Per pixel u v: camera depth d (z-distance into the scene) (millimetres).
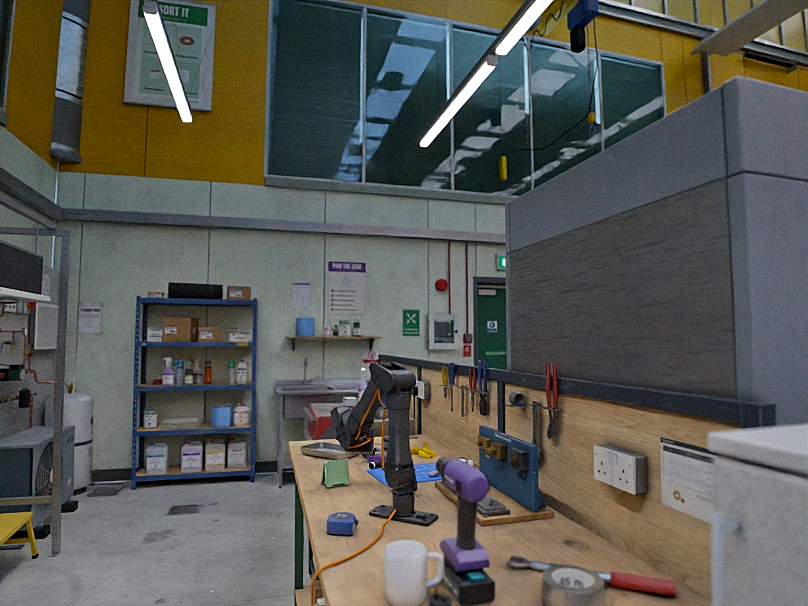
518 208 1800
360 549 1162
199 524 3669
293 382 5240
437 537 1234
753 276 924
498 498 1483
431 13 5985
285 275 5310
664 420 1102
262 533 3516
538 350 1647
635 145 1224
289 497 4334
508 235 1871
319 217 5450
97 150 4879
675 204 1097
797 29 7828
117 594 2618
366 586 985
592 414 1349
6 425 3732
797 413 935
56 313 4470
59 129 4657
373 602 923
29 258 2812
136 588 2690
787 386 932
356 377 5448
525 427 1695
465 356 5808
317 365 5341
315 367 5334
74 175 4807
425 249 5764
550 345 1578
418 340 5669
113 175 4906
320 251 5429
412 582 905
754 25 6270
